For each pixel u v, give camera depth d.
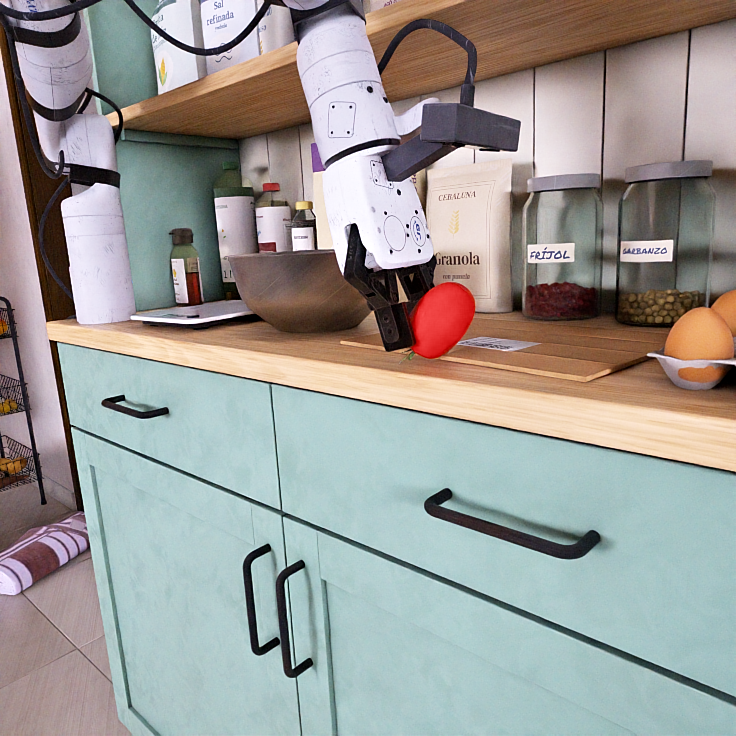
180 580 0.931
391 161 0.526
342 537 0.642
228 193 1.173
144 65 1.114
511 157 0.869
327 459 0.624
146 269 1.158
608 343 0.577
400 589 0.587
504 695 0.534
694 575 0.394
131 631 1.112
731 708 0.395
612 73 0.757
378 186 0.523
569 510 0.447
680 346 0.406
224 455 0.759
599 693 0.459
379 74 0.554
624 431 0.398
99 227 0.966
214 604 0.871
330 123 0.523
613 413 0.401
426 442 0.529
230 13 0.890
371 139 0.518
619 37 0.708
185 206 1.204
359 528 0.611
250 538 0.755
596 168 0.792
